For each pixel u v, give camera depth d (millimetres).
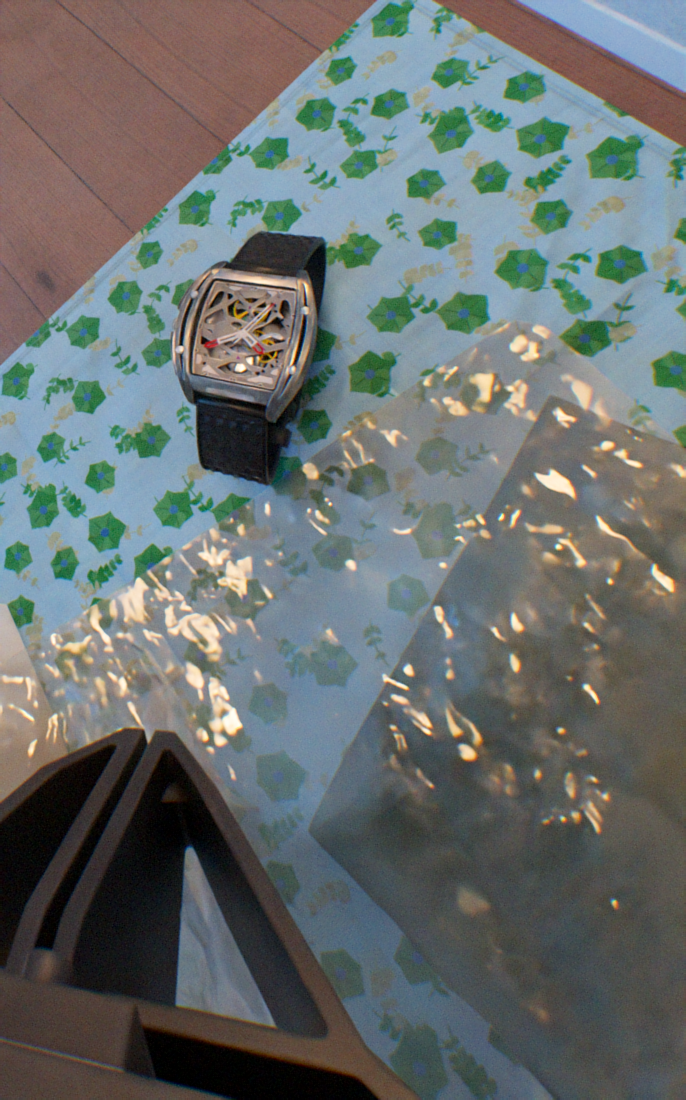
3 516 338
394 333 289
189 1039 73
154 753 106
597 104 281
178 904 105
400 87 315
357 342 294
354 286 300
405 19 323
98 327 345
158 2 1315
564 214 275
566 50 1000
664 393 247
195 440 310
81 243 1243
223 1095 74
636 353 254
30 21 1434
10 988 54
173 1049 74
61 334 352
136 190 1226
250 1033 72
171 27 1288
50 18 1414
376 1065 68
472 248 285
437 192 297
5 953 101
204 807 96
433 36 315
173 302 332
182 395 318
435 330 283
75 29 1380
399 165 306
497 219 284
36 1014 52
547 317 268
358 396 288
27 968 55
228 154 341
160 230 345
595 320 261
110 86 1309
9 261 1296
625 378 253
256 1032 72
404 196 302
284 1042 71
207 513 300
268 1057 70
